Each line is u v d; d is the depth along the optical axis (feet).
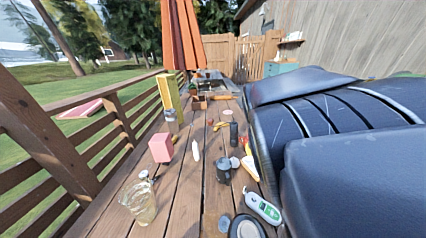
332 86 0.200
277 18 14.933
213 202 1.643
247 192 1.734
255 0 20.334
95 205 2.719
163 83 2.950
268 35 13.702
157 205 1.655
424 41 5.504
